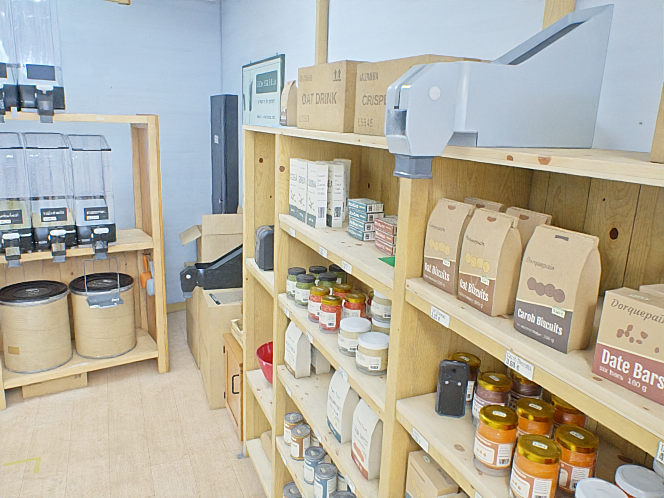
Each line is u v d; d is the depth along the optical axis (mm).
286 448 2087
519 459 873
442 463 1047
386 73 1265
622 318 682
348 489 1819
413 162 880
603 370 713
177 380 3472
